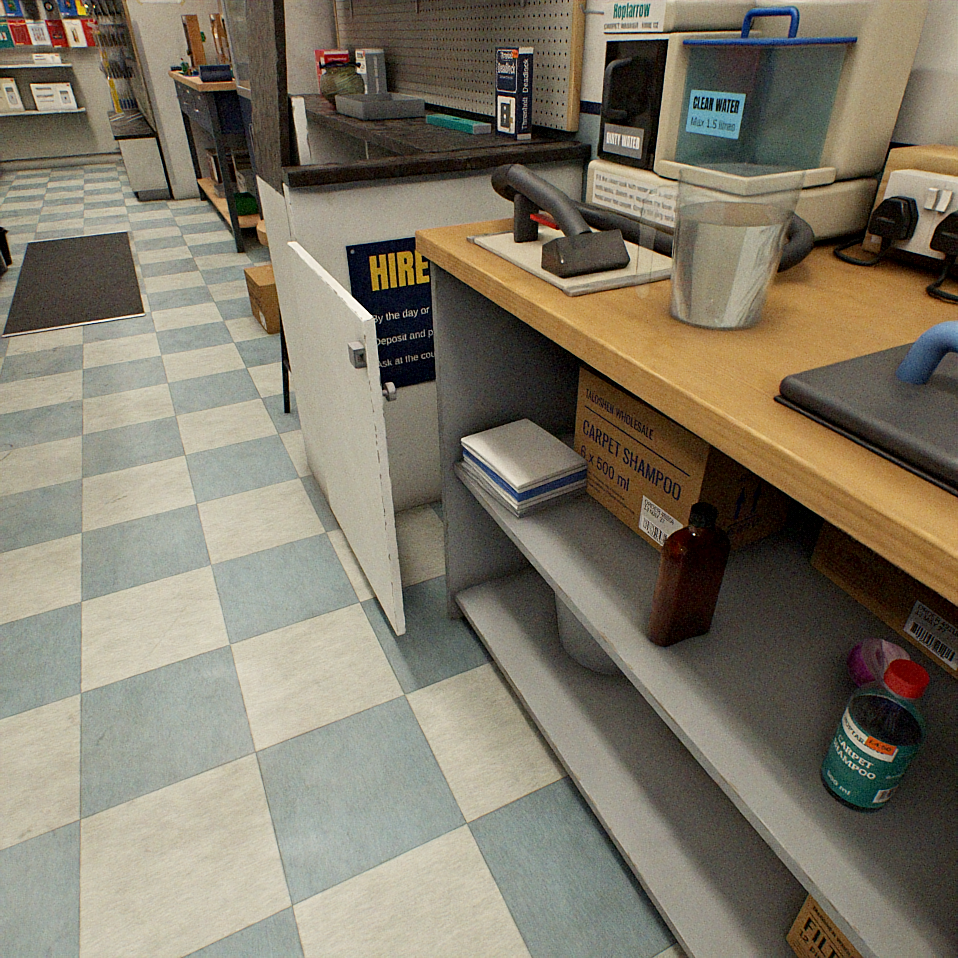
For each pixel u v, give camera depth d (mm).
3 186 6145
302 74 2979
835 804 740
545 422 1383
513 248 972
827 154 914
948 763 778
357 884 1083
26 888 1086
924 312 754
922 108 923
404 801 1197
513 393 1311
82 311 3329
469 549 1471
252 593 1646
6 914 1054
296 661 1467
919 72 915
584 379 1146
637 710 1250
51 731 1330
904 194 851
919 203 838
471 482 1274
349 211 1449
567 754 1177
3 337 3064
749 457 552
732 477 993
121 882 1091
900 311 757
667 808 1093
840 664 900
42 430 2342
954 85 881
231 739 1308
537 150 1532
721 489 995
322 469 1882
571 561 1082
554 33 1573
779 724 825
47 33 6439
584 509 1197
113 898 1071
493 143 1614
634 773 1145
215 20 4474
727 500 1017
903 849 699
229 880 1091
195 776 1244
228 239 4449
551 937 1015
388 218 1492
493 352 1244
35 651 1503
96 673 1448
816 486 498
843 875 678
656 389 638
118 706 1376
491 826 1157
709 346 685
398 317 1615
